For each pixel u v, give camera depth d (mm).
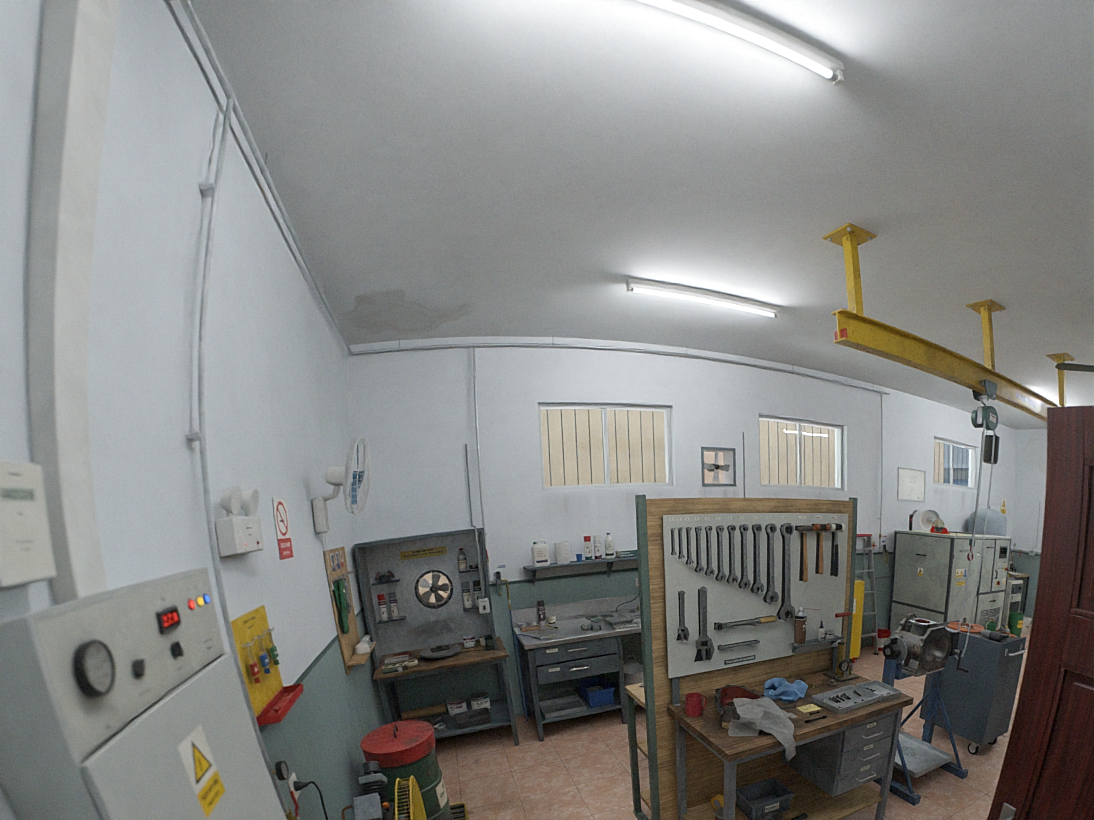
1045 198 1229
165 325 670
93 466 516
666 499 2201
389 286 2229
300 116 758
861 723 2375
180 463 860
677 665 2440
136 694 517
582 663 3948
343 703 2451
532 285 2608
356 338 2877
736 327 3599
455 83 838
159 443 747
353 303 2314
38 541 355
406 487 3541
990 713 3211
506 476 3870
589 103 1049
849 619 2912
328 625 2359
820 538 2566
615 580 4566
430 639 3968
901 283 2481
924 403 5635
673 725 2570
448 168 1297
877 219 1779
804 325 3473
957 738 3703
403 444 3425
